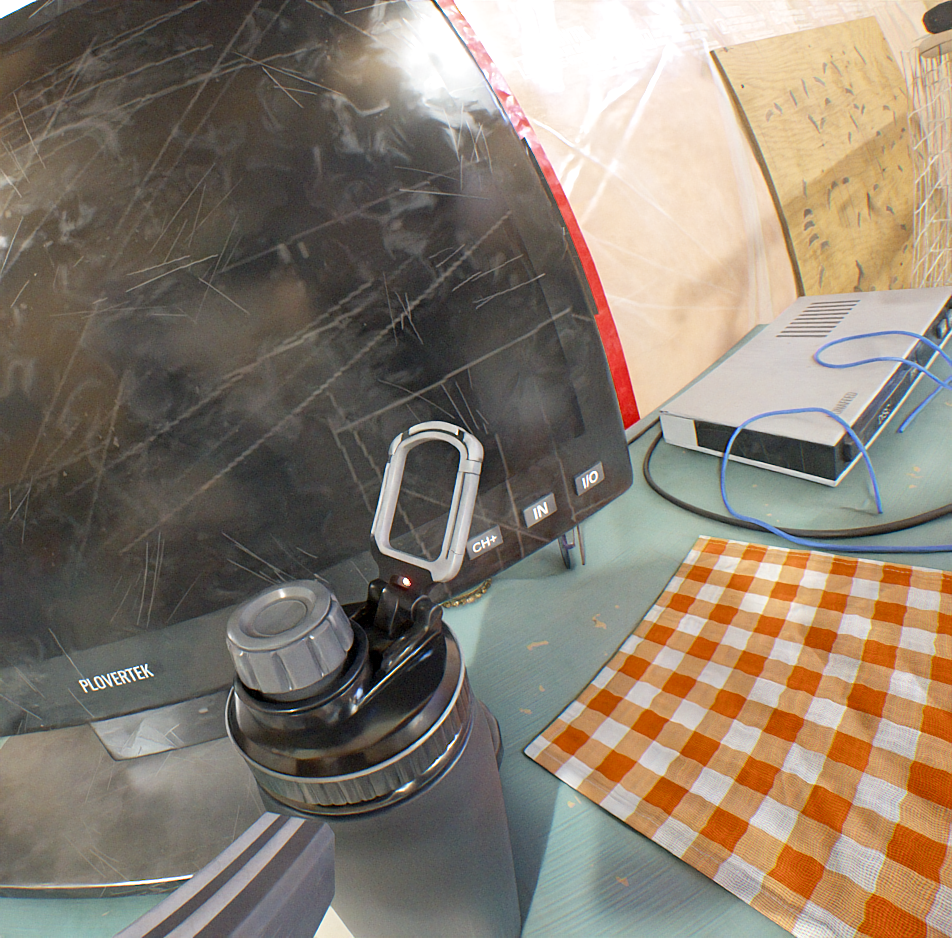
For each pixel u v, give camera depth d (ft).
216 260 0.849
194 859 0.612
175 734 0.949
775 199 1.391
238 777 0.807
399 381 0.830
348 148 0.831
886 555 0.310
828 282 1.332
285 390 0.843
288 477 0.844
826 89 1.275
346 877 0.252
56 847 0.705
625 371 1.506
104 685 0.873
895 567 0.278
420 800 0.244
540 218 0.807
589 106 1.540
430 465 0.827
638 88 1.486
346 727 0.283
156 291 0.856
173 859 0.623
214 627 0.858
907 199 1.188
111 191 0.859
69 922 0.536
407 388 0.829
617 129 1.487
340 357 0.836
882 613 0.254
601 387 0.801
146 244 0.856
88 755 1.023
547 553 1.133
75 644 0.874
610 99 1.544
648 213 1.483
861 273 1.287
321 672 0.301
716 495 0.844
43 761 1.033
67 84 0.863
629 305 1.523
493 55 1.590
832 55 1.246
